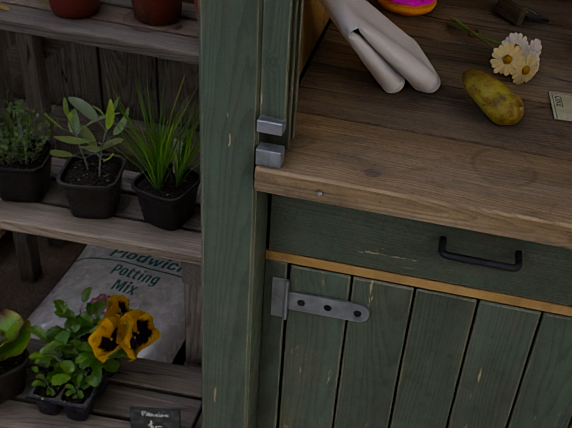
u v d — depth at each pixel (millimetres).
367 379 1206
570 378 1147
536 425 1211
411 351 1161
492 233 931
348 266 1088
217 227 1001
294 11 860
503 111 1048
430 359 1165
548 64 1253
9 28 1277
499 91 1053
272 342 1189
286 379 1230
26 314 1800
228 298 1066
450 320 1118
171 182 1269
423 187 936
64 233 1246
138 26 1314
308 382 1227
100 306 1332
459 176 964
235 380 1154
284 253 1092
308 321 1156
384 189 922
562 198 953
